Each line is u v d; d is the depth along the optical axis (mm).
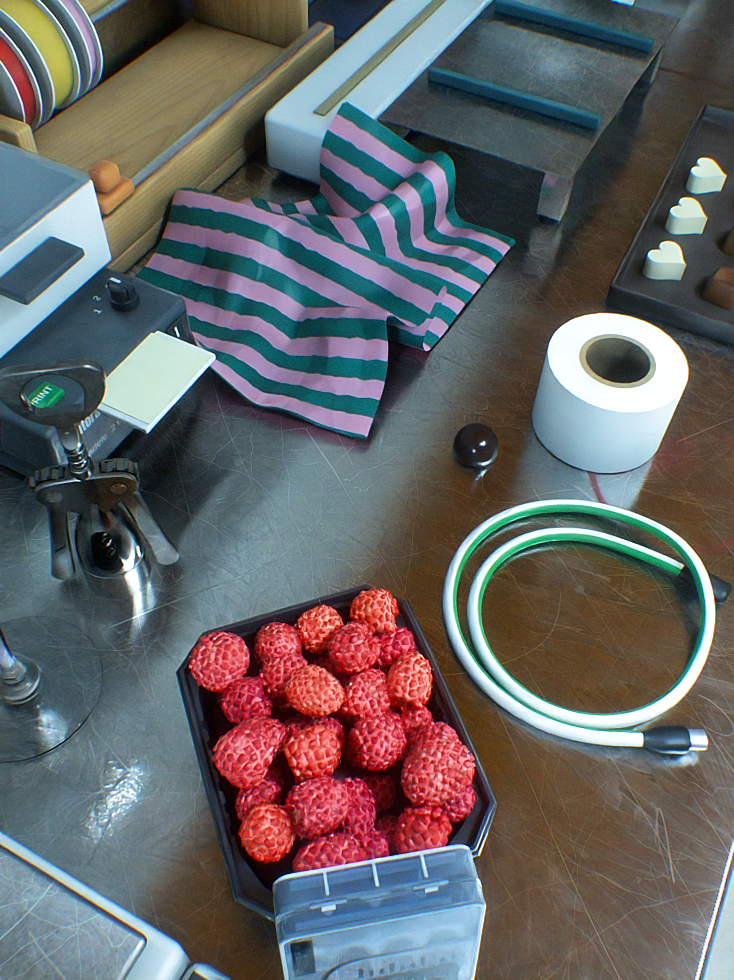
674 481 561
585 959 397
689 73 863
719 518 545
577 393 525
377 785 408
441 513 541
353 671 427
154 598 500
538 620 499
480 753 452
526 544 522
